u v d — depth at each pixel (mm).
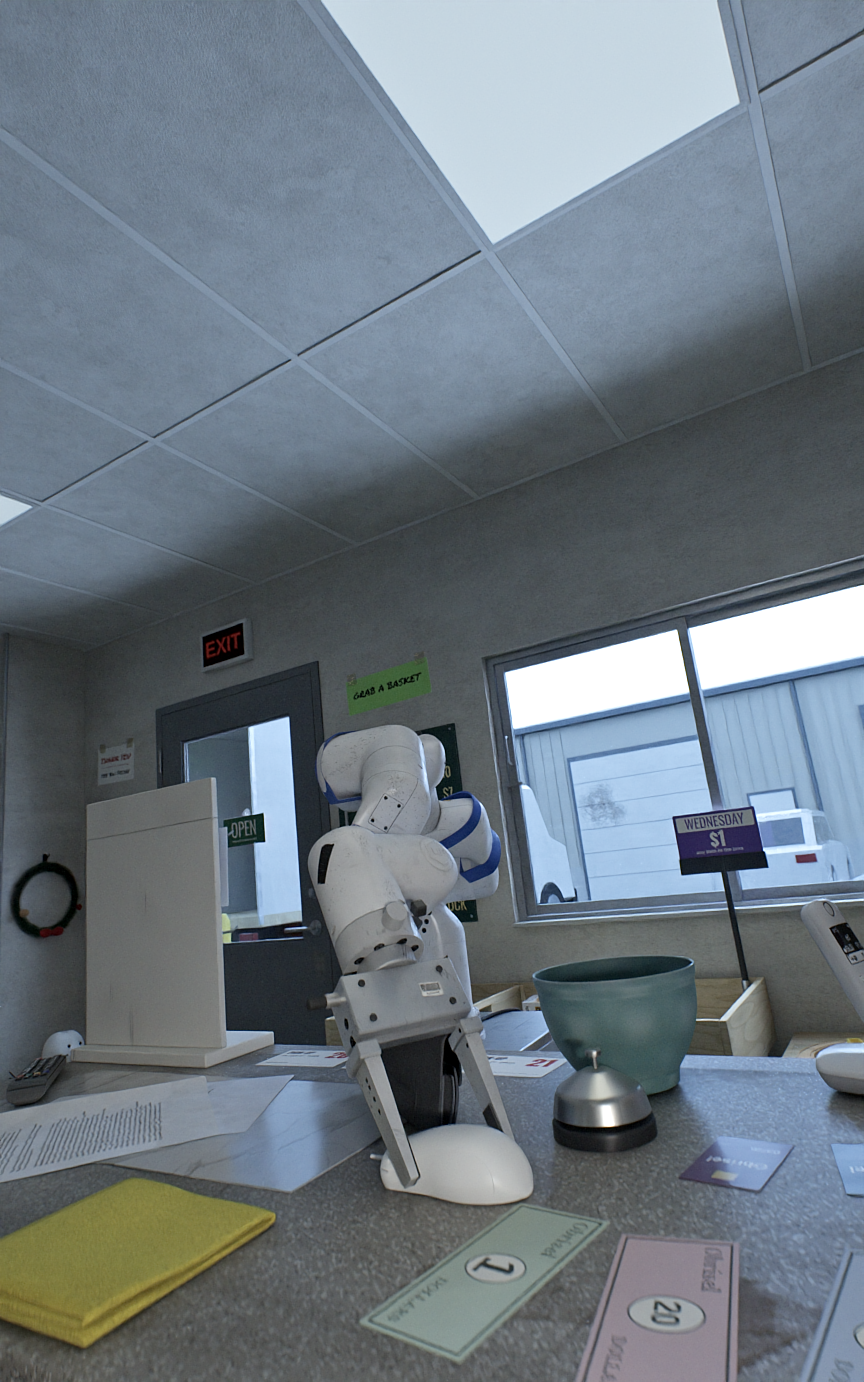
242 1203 536
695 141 1620
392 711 3152
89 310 1896
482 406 2470
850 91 1548
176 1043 1090
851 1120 592
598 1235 457
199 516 2979
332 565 3453
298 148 1539
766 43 1436
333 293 1928
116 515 2902
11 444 2397
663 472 2684
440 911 1285
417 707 3089
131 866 1200
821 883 2300
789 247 1942
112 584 3517
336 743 997
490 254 1853
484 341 2165
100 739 4170
